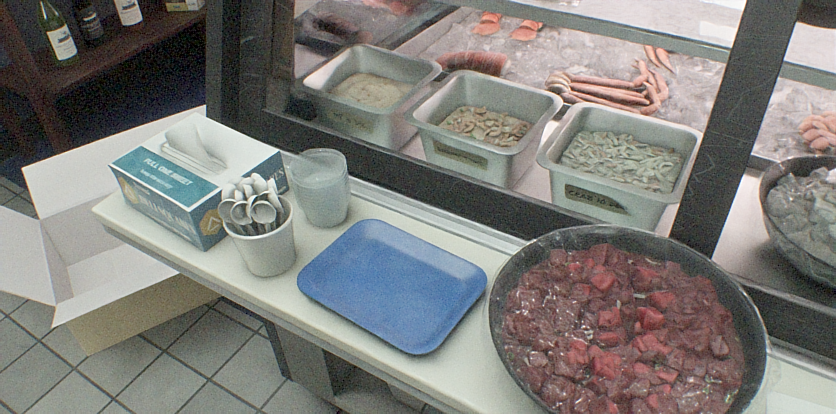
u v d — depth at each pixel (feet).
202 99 7.557
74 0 6.088
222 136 2.342
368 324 1.820
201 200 2.052
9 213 4.714
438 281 1.988
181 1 6.990
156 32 6.651
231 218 1.910
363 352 1.813
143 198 2.199
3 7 5.009
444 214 2.328
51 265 4.701
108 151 5.362
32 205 6.076
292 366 3.824
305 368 3.729
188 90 7.740
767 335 1.857
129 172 2.183
